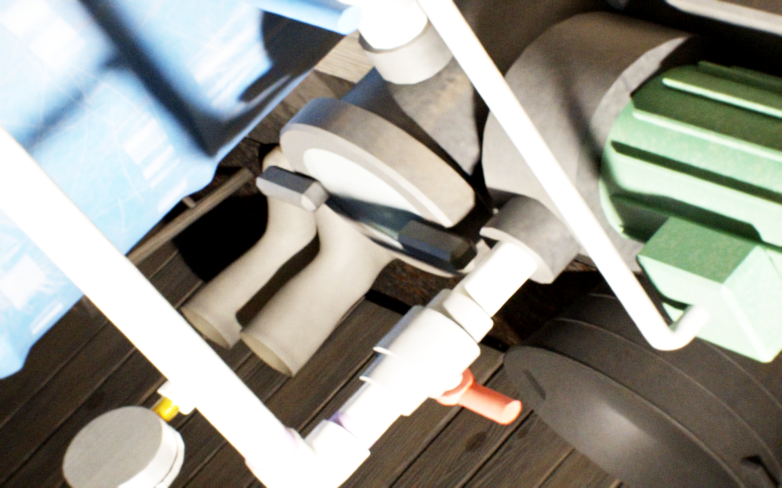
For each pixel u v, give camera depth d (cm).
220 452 434.8
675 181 141.8
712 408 328.9
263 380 444.4
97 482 131.2
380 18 153.0
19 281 169.2
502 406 147.1
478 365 420.5
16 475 456.2
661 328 136.7
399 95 157.0
